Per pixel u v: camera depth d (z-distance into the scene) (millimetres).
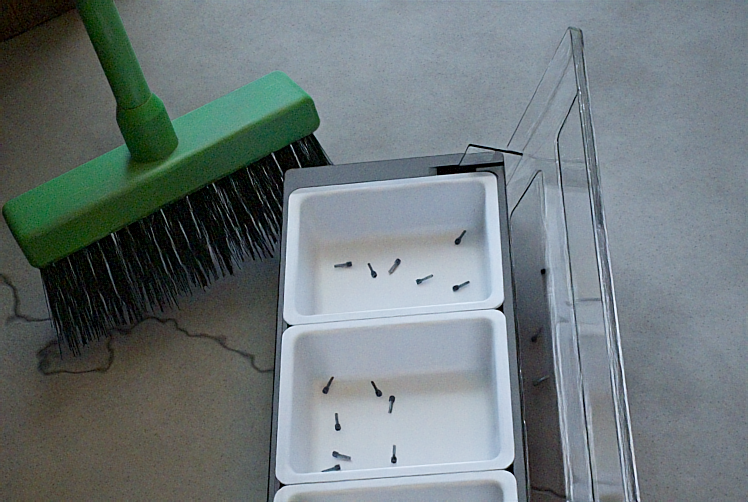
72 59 1285
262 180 1065
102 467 1023
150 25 1298
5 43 1309
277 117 1045
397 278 1036
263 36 1270
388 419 966
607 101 1171
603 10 1234
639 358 1020
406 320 958
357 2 1281
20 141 1231
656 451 974
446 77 1211
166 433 1034
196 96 1236
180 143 1042
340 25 1266
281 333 965
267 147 1052
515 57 1214
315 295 1032
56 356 1088
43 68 1282
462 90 1199
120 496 1007
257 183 1082
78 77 1269
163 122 1024
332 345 969
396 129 1182
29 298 1125
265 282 1104
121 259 1047
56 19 1320
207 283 1111
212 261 1086
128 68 998
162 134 1025
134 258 1054
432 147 1165
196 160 1032
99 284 1080
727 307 1036
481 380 975
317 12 1280
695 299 1044
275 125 1047
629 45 1205
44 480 1023
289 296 982
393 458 943
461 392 971
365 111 1199
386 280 1036
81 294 1050
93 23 975
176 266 1072
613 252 1079
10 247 1160
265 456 1011
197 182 1040
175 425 1037
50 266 1029
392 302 1024
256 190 1102
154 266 1079
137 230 1042
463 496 888
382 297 1028
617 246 1081
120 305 1073
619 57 1199
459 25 1246
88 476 1020
